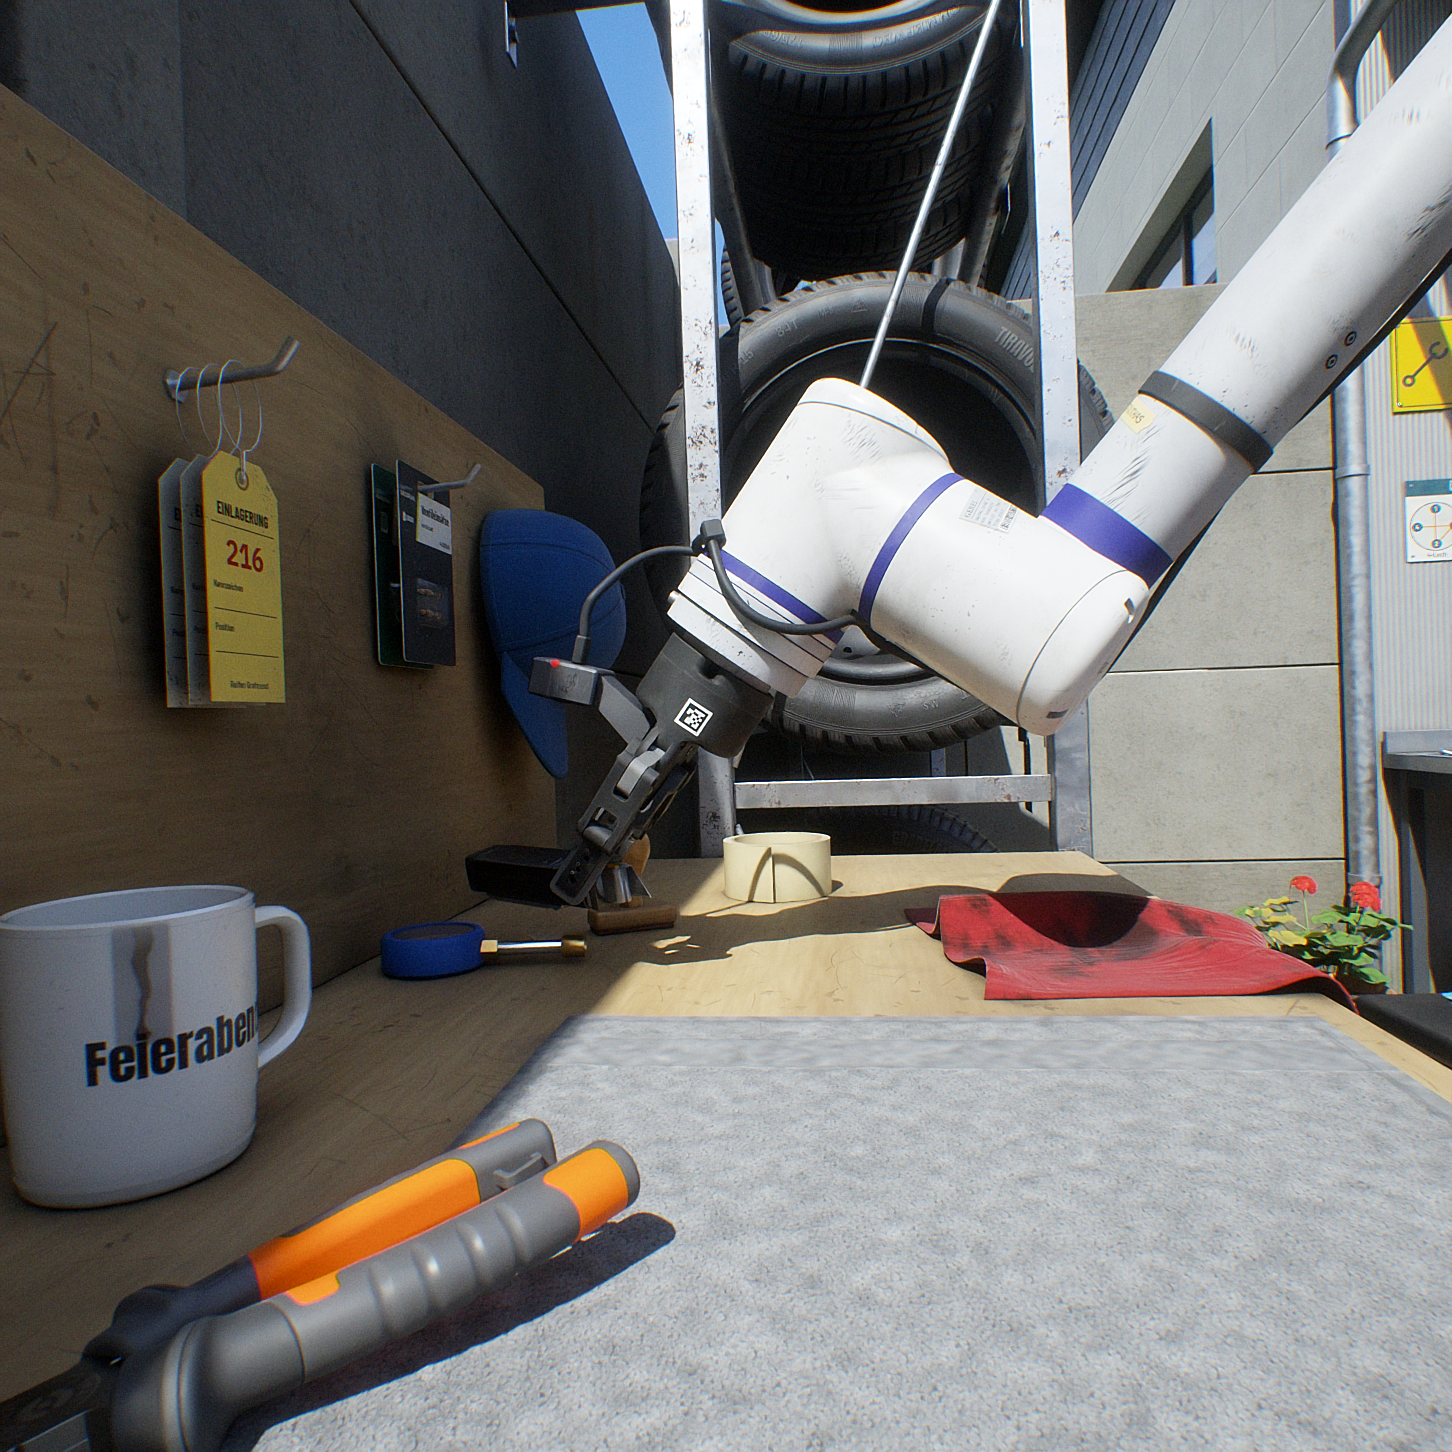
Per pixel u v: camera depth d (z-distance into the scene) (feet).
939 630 1.727
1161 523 1.985
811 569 1.807
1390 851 8.896
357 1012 1.785
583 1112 1.253
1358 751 8.674
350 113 2.777
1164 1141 1.111
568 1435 0.684
